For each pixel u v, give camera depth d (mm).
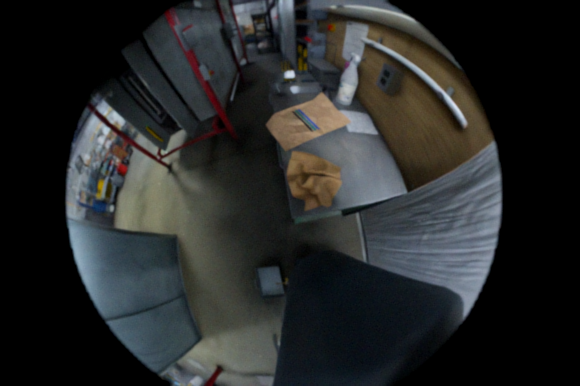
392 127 372
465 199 145
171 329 529
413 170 321
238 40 1567
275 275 1125
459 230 169
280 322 959
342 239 1172
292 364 106
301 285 487
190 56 384
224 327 938
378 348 58
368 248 1066
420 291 113
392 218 707
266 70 2296
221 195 1403
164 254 1015
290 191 410
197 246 1254
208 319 968
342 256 637
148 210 1463
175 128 1220
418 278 384
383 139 445
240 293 1084
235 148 1574
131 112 483
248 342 864
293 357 128
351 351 80
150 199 1518
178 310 819
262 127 1640
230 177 1457
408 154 329
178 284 1046
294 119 495
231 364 669
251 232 1264
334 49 455
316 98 513
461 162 101
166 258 1025
